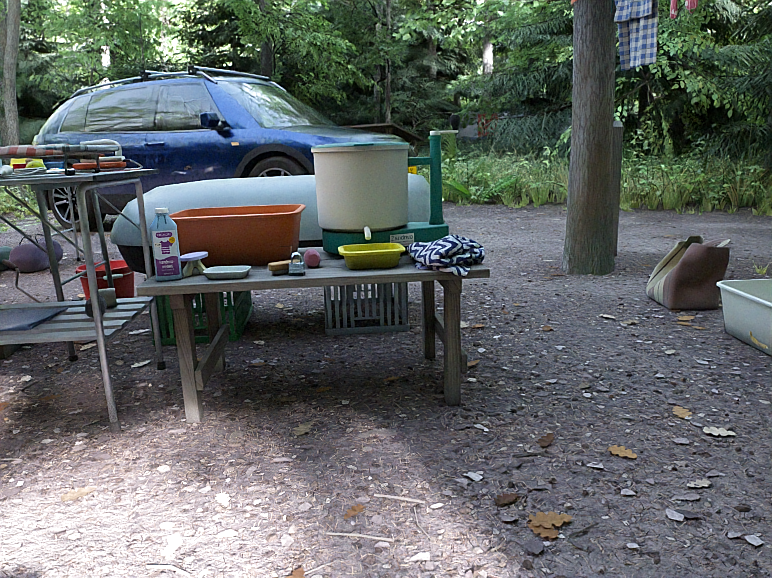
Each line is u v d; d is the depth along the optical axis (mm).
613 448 1497
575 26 3327
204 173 5615
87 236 1561
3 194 10768
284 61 10133
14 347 2440
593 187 3430
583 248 3517
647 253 4100
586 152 3391
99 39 10824
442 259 1636
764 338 2100
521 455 1483
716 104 6902
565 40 9861
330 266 1776
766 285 2376
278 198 2331
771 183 7419
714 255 2616
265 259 1823
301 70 10629
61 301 2251
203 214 2060
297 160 5308
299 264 1648
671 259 2849
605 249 3514
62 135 6394
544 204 7744
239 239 1796
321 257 1939
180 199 2343
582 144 3404
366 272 1674
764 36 10501
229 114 5521
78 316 1869
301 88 10625
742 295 2172
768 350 2088
